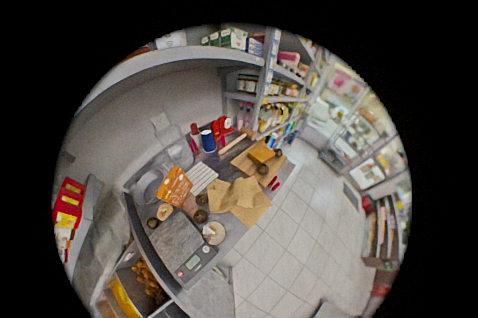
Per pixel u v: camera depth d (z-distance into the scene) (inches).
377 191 33.81
